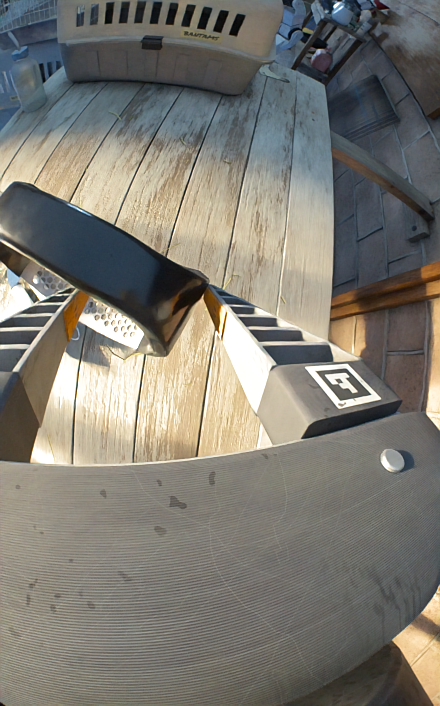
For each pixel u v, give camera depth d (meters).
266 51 0.272
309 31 1.419
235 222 0.402
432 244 0.726
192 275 0.119
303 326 0.429
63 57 0.199
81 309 0.108
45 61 0.360
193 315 0.373
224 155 0.401
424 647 0.258
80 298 0.105
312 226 0.449
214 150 0.395
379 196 1.012
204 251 0.382
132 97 0.342
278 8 0.163
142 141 0.352
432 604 0.358
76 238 0.090
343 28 0.727
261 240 0.414
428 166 0.698
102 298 0.099
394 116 0.809
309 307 0.435
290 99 0.472
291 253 0.430
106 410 0.326
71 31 0.137
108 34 0.179
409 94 0.687
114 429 0.328
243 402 0.390
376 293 0.919
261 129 0.432
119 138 0.338
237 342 0.097
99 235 0.093
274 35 0.233
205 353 0.376
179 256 0.369
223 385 0.382
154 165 0.359
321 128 0.492
